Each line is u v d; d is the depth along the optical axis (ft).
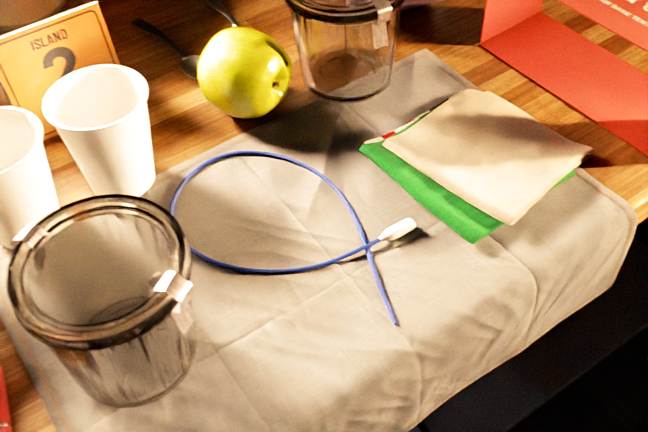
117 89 2.063
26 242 1.538
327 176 2.145
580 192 2.082
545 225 2.004
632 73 2.408
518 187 2.035
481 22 2.610
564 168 2.063
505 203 1.988
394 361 1.747
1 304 1.883
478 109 2.252
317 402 1.680
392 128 2.268
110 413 1.683
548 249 1.945
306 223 2.030
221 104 2.196
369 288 1.888
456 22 2.613
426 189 2.044
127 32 2.618
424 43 2.540
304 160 2.188
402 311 1.839
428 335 1.788
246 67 2.126
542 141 2.161
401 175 2.068
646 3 2.135
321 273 1.923
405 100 2.349
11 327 1.838
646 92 2.347
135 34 2.610
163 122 2.312
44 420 1.680
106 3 2.736
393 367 1.743
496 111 2.249
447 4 2.684
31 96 2.193
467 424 4.077
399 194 2.094
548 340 4.404
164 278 1.471
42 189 1.905
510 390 4.202
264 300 1.873
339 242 1.987
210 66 2.154
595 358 4.320
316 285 1.897
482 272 1.907
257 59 2.135
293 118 2.307
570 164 2.075
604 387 4.976
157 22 2.653
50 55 2.173
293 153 2.208
